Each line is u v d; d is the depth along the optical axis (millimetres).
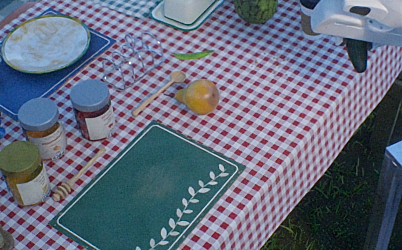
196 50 1501
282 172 1276
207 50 1499
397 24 1065
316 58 1464
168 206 1211
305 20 1464
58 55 1504
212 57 1482
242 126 1340
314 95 1388
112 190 1241
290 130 1326
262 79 1427
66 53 1507
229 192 1231
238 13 1522
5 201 1242
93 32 1554
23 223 1207
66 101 1413
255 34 1528
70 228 1189
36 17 1571
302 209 2099
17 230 1197
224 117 1359
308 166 1361
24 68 1460
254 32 1533
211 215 1199
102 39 1536
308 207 2103
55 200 1226
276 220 1328
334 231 2038
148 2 1615
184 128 1344
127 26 1571
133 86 1433
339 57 1462
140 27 1566
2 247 1163
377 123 2190
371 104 1538
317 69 1440
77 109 1265
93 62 1491
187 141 1313
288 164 1285
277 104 1376
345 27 1137
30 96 1421
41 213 1220
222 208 1208
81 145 1327
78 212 1211
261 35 1525
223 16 1578
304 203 2114
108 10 1616
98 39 1536
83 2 1643
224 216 1196
